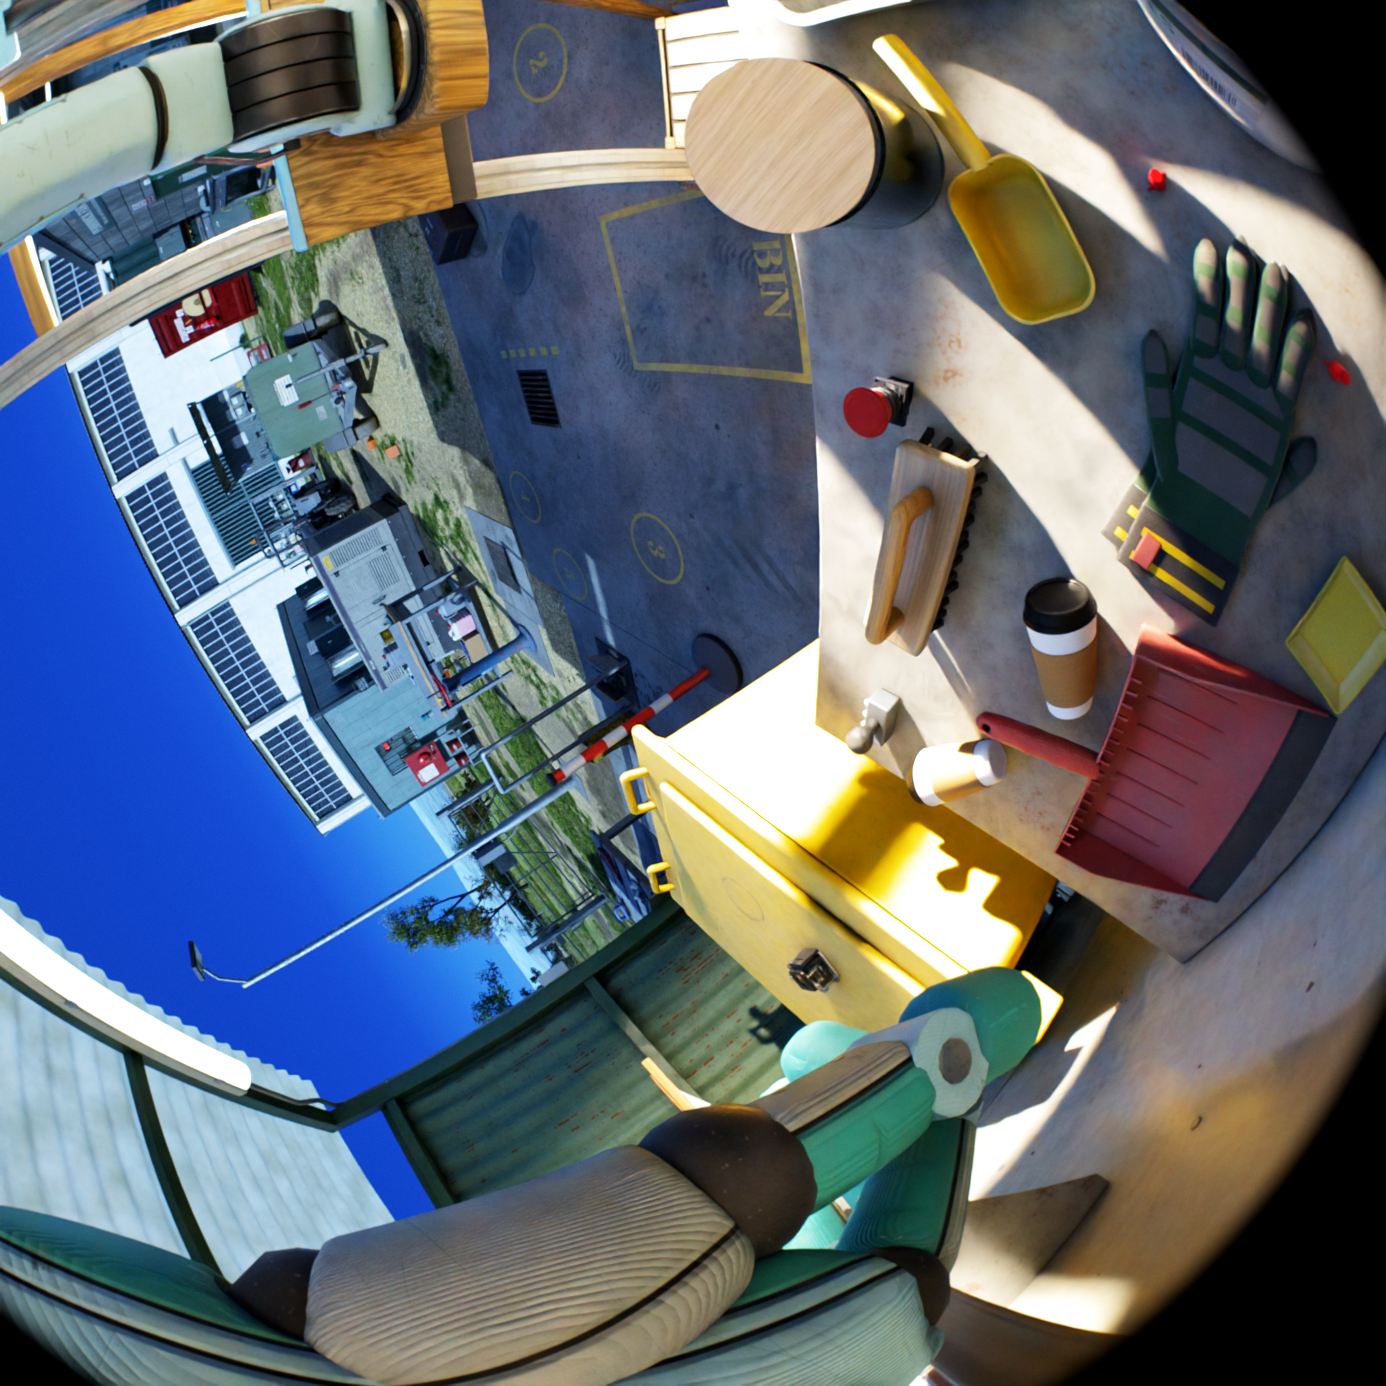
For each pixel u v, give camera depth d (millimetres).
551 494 3009
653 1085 1309
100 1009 669
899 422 379
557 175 506
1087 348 230
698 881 951
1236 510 166
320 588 13731
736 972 1550
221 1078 900
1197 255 110
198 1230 432
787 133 217
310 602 13287
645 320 1705
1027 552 357
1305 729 143
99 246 3819
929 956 487
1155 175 98
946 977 464
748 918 836
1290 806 159
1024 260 230
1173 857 287
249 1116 986
